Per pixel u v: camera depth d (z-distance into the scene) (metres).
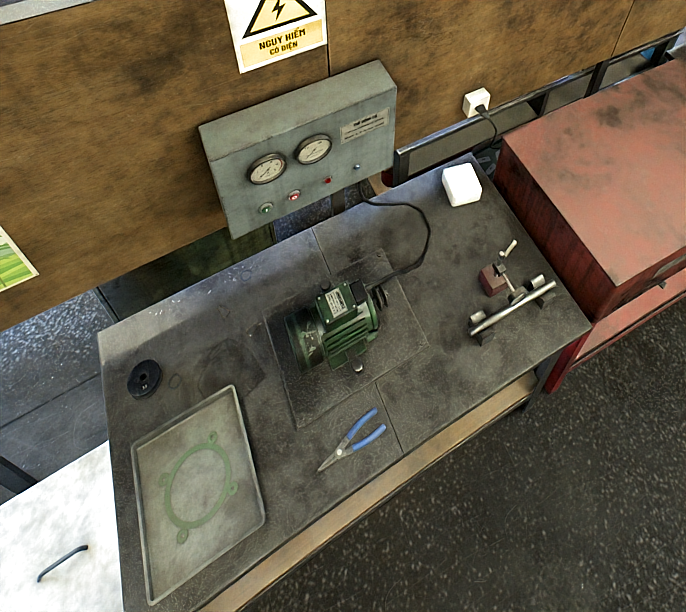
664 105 2.023
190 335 1.617
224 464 1.433
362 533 1.943
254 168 1.316
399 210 1.882
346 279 1.715
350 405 1.517
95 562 1.666
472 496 2.012
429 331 1.639
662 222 1.719
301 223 2.628
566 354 1.991
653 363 2.307
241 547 1.343
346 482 1.417
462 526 1.963
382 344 1.602
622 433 2.150
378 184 2.578
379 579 1.879
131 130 1.237
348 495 1.406
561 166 1.833
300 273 1.735
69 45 1.045
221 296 1.686
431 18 1.487
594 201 1.754
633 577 1.914
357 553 1.913
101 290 1.741
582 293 1.756
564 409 2.187
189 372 1.559
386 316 1.650
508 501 2.009
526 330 1.652
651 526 1.993
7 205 1.206
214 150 1.270
